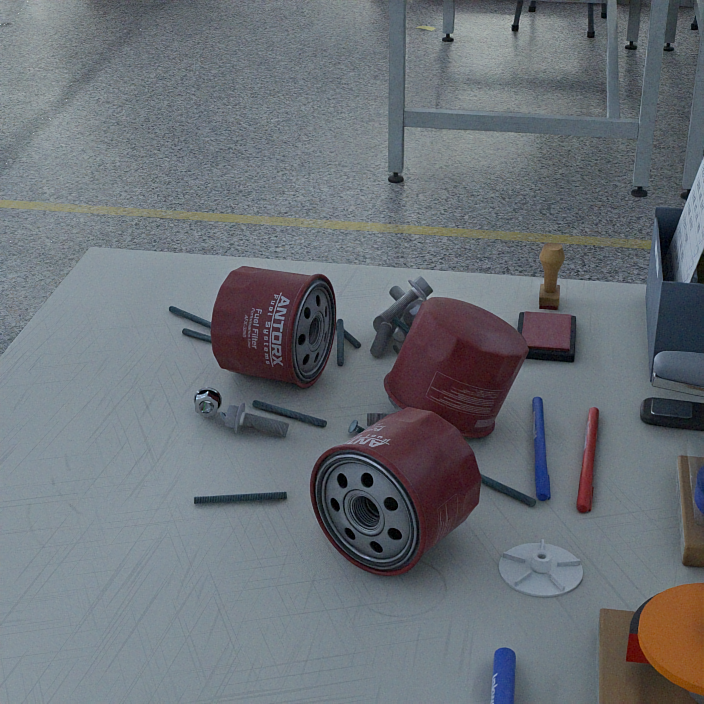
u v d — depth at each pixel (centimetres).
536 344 122.9
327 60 466.3
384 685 85.5
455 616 91.3
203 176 369.9
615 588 93.9
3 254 325.0
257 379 119.8
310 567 96.1
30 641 89.2
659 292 116.0
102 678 86.1
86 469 107.2
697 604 82.2
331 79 447.1
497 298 133.9
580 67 458.2
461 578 94.9
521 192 359.0
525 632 89.9
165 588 94.1
